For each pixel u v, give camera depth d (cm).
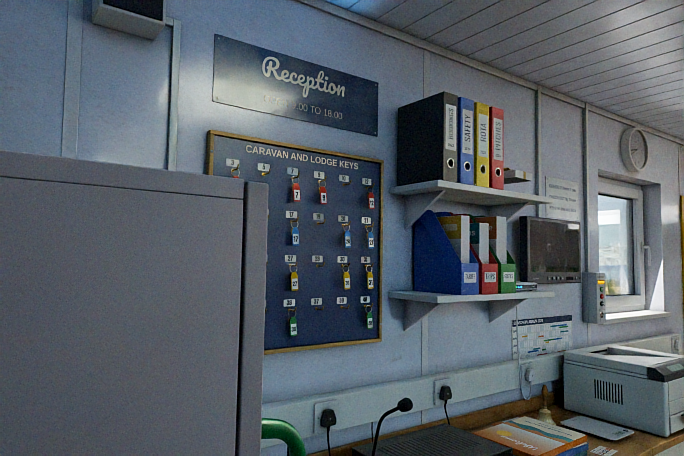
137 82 126.2
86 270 22.8
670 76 222.3
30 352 21.4
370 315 163.0
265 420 29.9
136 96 125.9
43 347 21.7
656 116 282.0
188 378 25.3
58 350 22.0
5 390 20.8
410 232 181.4
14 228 21.2
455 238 167.6
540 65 211.3
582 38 185.8
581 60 205.7
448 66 197.9
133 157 124.8
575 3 161.0
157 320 24.5
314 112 157.9
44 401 21.6
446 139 159.5
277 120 150.0
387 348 172.3
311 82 157.7
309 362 153.1
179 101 132.4
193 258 25.7
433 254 171.8
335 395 152.8
